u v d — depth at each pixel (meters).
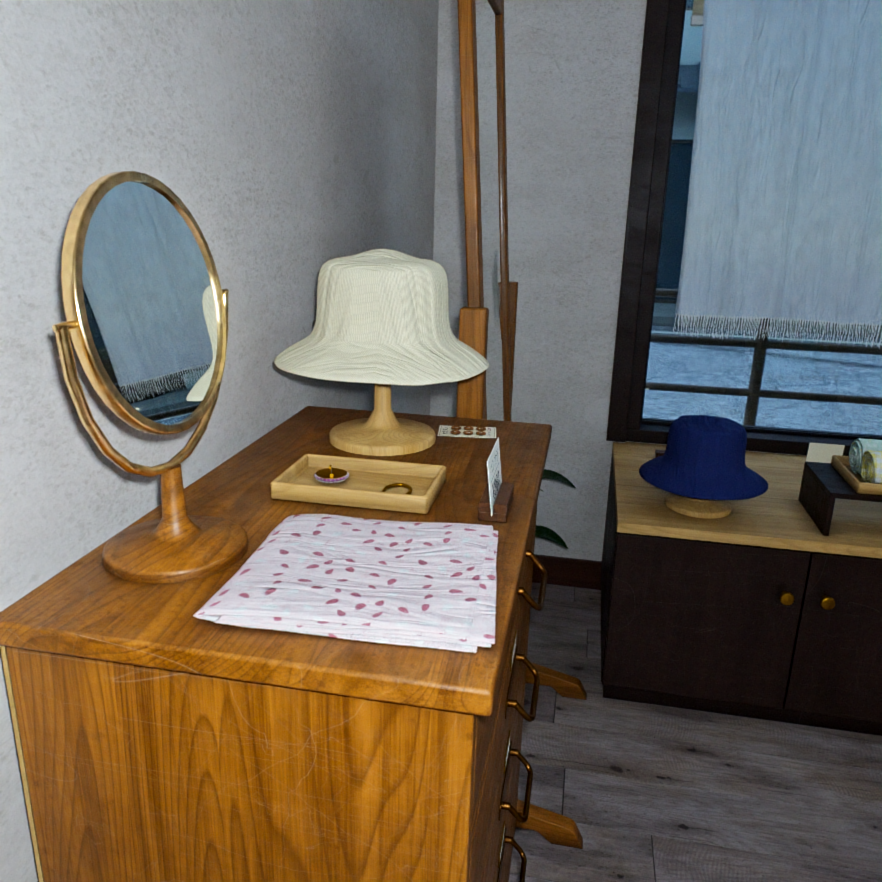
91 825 0.651
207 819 0.623
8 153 0.617
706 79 1.739
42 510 0.690
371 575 0.664
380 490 0.872
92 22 0.703
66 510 0.723
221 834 0.625
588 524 2.411
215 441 1.007
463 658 0.561
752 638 1.728
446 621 0.587
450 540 0.736
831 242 1.794
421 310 0.957
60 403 0.702
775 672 1.740
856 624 1.672
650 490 1.910
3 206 0.616
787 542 1.647
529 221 2.184
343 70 1.374
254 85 1.035
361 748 0.573
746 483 1.698
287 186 1.171
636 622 1.772
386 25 1.611
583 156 2.107
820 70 1.699
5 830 0.677
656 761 1.694
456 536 0.737
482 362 1.017
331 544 0.720
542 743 1.742
